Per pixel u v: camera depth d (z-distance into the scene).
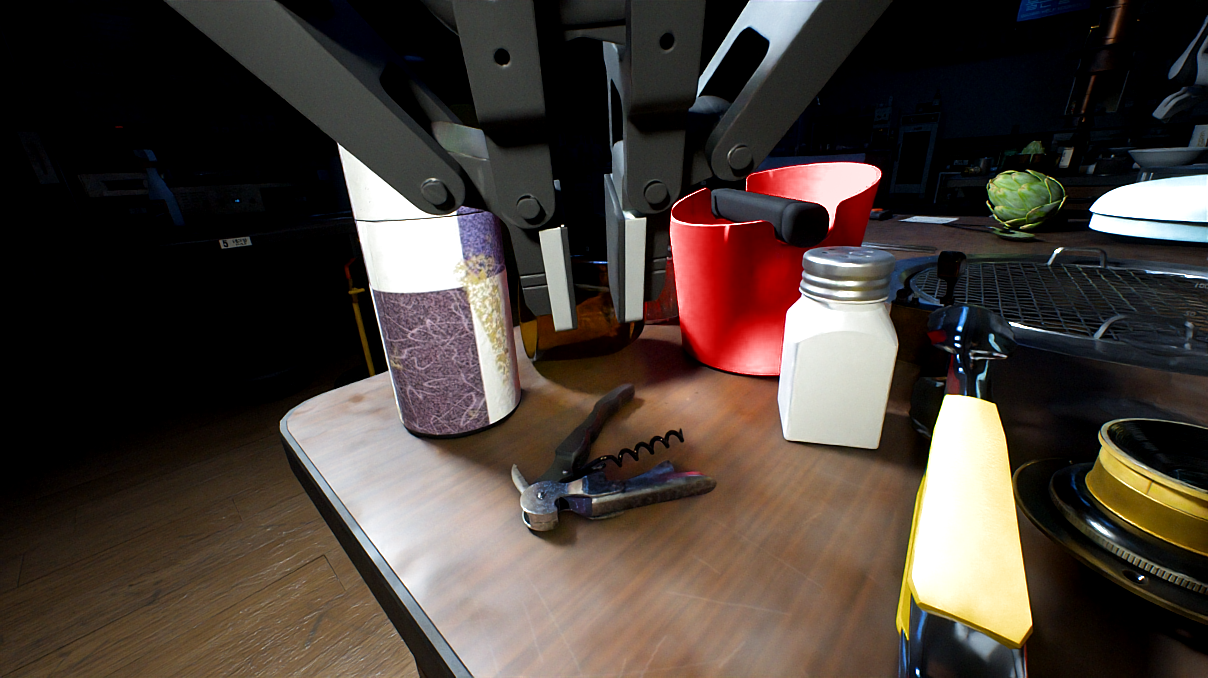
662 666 0.135
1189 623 0.138
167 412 1.842
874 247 0.678
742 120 0.090
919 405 0.252
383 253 0.222
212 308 1.707
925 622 0.118
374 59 0.085
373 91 0.079
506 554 0.178
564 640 0.144
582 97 7.099
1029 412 0.250
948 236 0.741
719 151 0.095
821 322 0.214
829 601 0.151
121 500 1.338
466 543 0.184
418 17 5.067
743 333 0.296
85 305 3.628
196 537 1.181
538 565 0.172
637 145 0.091
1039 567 0.160
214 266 3.829
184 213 3.632
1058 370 0.294
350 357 2.303
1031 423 0.240
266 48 0.071
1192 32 5.347
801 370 0.221
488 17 0.068
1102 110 6.006
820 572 0.162
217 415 1.796
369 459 0.242
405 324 0.234
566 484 0.198
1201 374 0.277
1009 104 6.589
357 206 0.220
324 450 0.252
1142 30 5.617
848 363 0.214
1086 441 0.224
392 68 0.092
